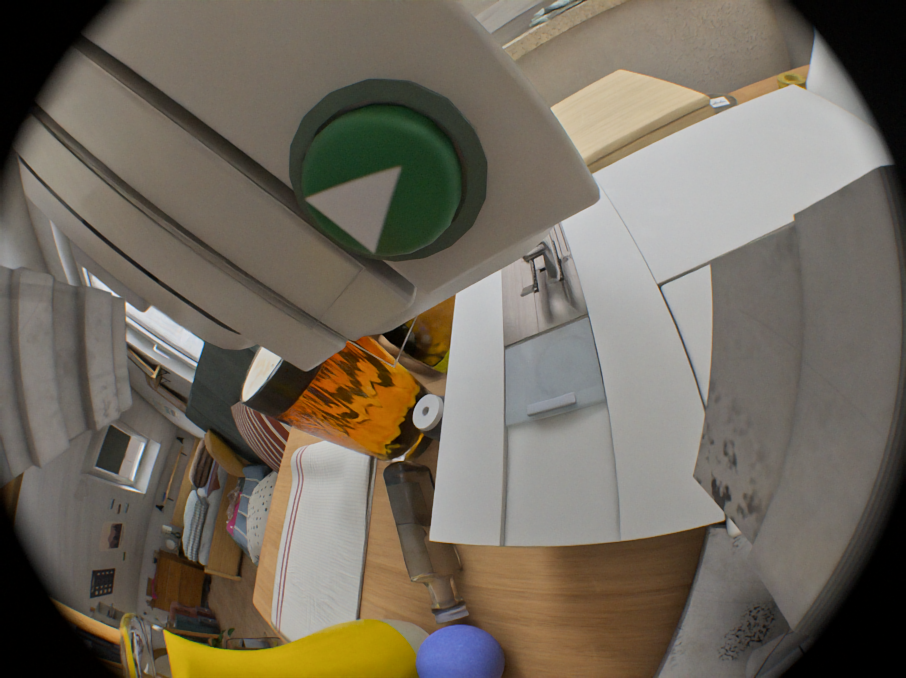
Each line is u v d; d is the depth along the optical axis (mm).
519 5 289
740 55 191
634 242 103
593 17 242
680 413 65
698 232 83
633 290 94
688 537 96
